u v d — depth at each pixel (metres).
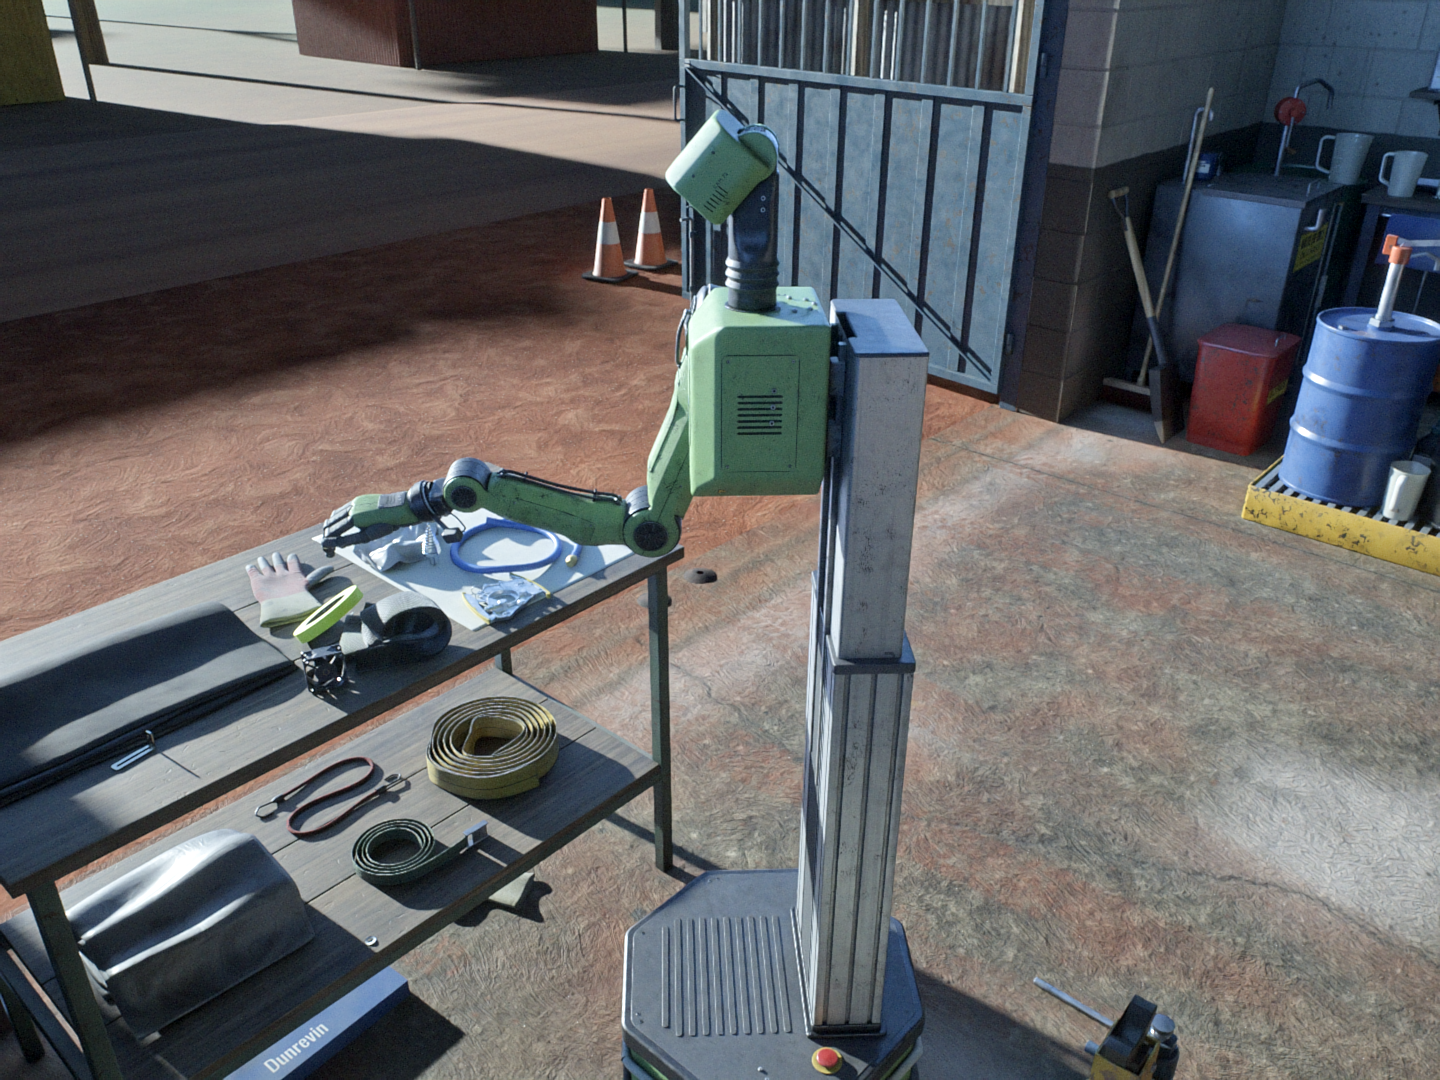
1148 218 4.987
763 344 1.381
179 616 1.878
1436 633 3.457
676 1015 1.907
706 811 2.731
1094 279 4.765
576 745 2.465
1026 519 4.119
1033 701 3.134
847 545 1.483
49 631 1.918
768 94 5.493
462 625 1.943
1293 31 5.429
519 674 3.233
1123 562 3.839
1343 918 2.445
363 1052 2.135
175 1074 1.748
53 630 1.921
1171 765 2.895
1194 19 4.709
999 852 2.615
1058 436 4.811
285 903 1.982
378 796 2.315
